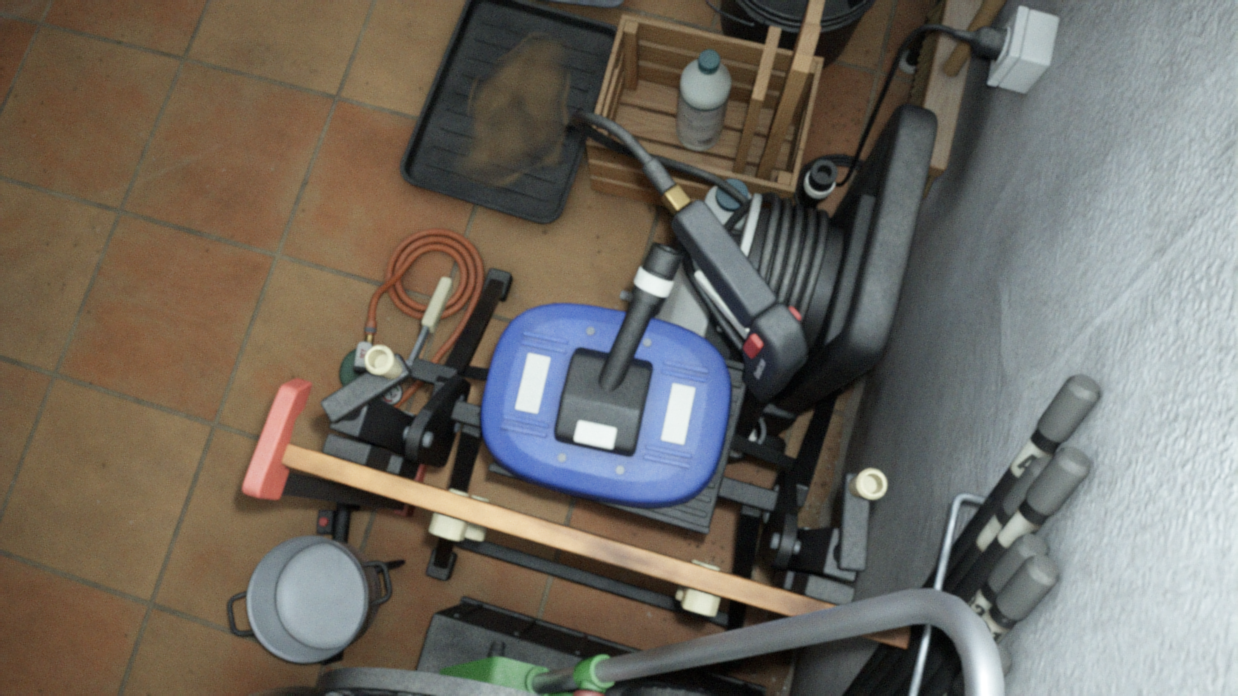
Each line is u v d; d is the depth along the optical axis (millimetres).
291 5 1809
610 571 1578
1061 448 688
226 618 1574
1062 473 675
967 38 1087
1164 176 687
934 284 1332
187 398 1653
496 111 1743
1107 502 640
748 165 1708
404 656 1557
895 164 831
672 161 1187
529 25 1783
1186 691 491
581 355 952
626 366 929
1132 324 676
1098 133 844
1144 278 677
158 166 1745
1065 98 962
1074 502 692
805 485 1070
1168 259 647
